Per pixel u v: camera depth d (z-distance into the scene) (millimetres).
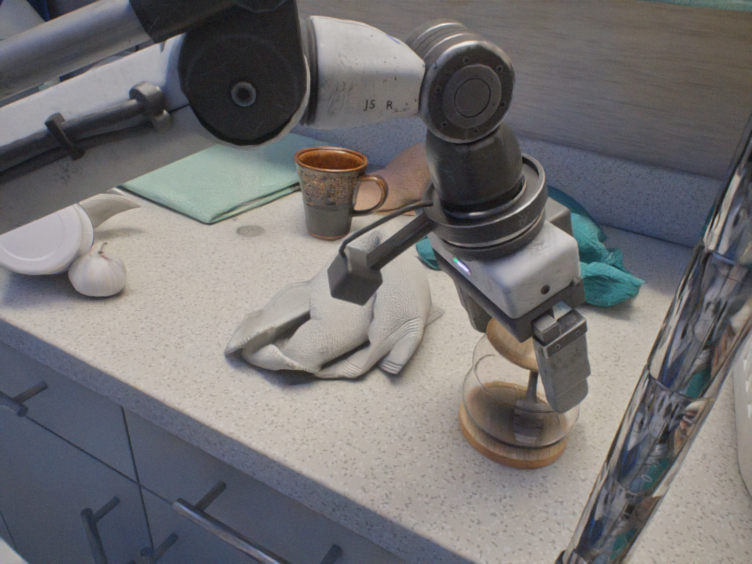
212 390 449
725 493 406
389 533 371
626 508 213
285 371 478
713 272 163
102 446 609
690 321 173
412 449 415
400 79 235
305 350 455
